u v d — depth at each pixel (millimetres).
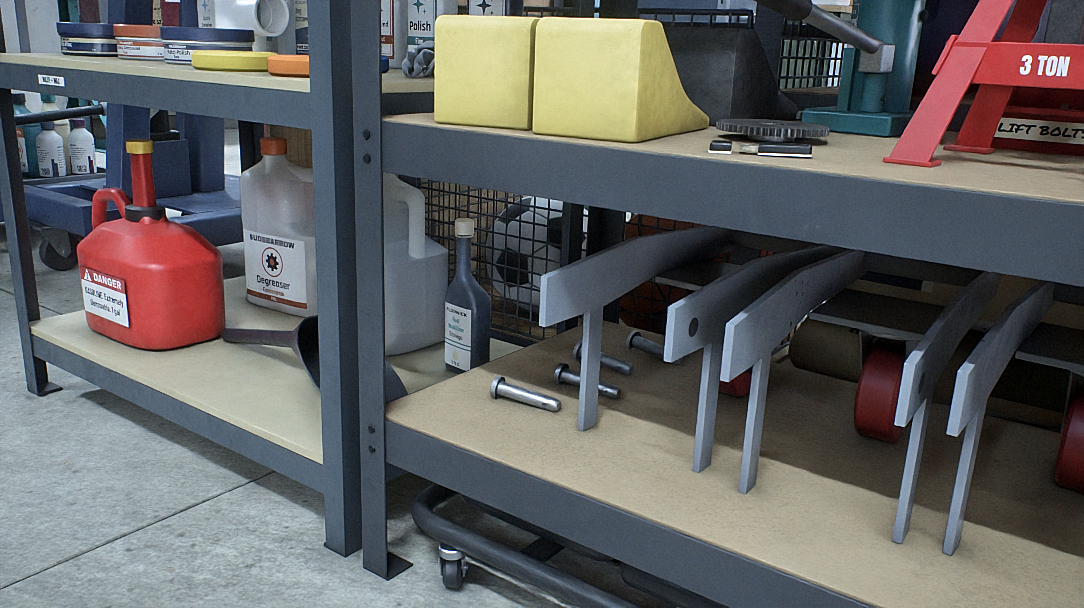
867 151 763
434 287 1412
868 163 680
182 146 2157
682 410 1021
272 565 1041
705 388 848
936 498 842
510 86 813
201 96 1045
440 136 834
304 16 1391
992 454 940
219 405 1181
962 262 586
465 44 821
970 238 580
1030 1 720
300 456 1078
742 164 663
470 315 1278
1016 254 566
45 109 2585
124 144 1746
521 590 1013
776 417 1012
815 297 899
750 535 765
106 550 1058
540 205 1539
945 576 716
